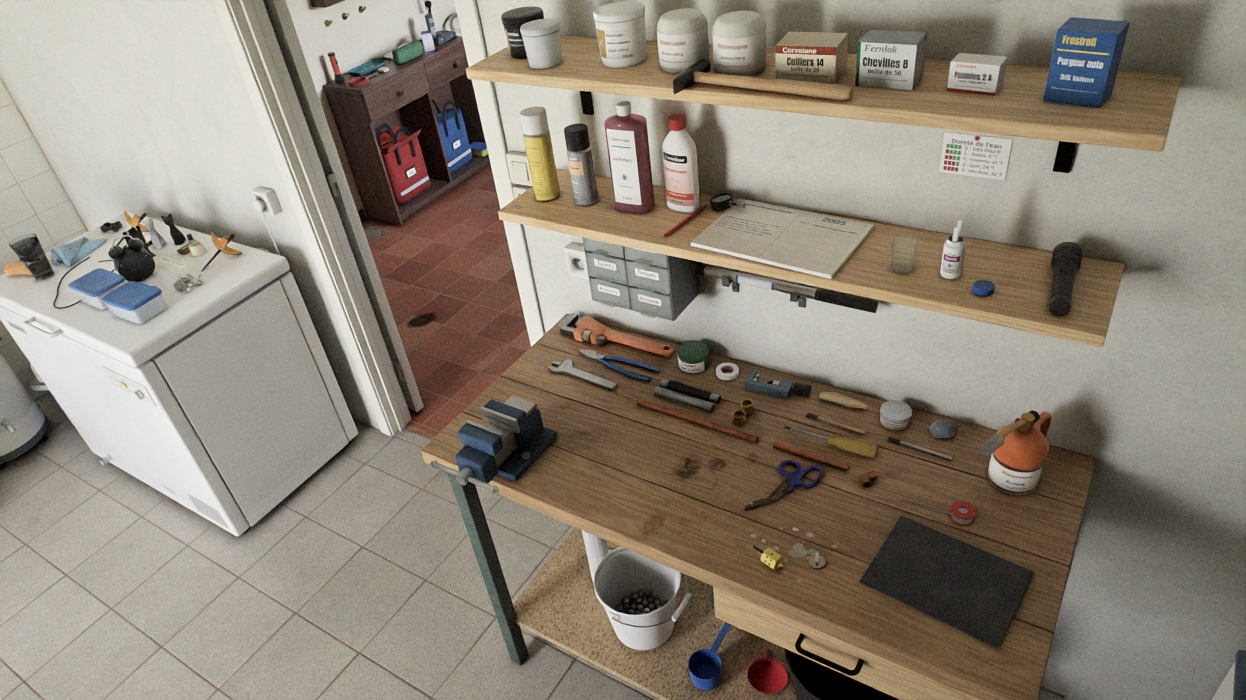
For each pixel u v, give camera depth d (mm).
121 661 2573
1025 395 1622
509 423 1747
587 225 1714
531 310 2314
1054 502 1538
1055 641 1957
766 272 1509
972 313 1328
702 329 2006
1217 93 1172
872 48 1253
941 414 1760
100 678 2532
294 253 2887
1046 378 1576
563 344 2137
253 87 2431
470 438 1713
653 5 1580
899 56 1239
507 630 2289
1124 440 1561
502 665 2397
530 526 2813
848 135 1514
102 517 3113
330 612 2626
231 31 2334
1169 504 1586
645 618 2041
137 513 3109
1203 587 1650
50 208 3661
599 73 1503
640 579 2255
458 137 5091
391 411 3235
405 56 4542
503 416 1747
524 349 3648
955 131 1404
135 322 2542
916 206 1521
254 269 2725
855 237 1529
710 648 2082
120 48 2739
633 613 2224
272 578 2769
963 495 1578
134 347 2424
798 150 1588
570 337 2158
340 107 4455
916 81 1267
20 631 2719
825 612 1412
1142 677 1873
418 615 2575
